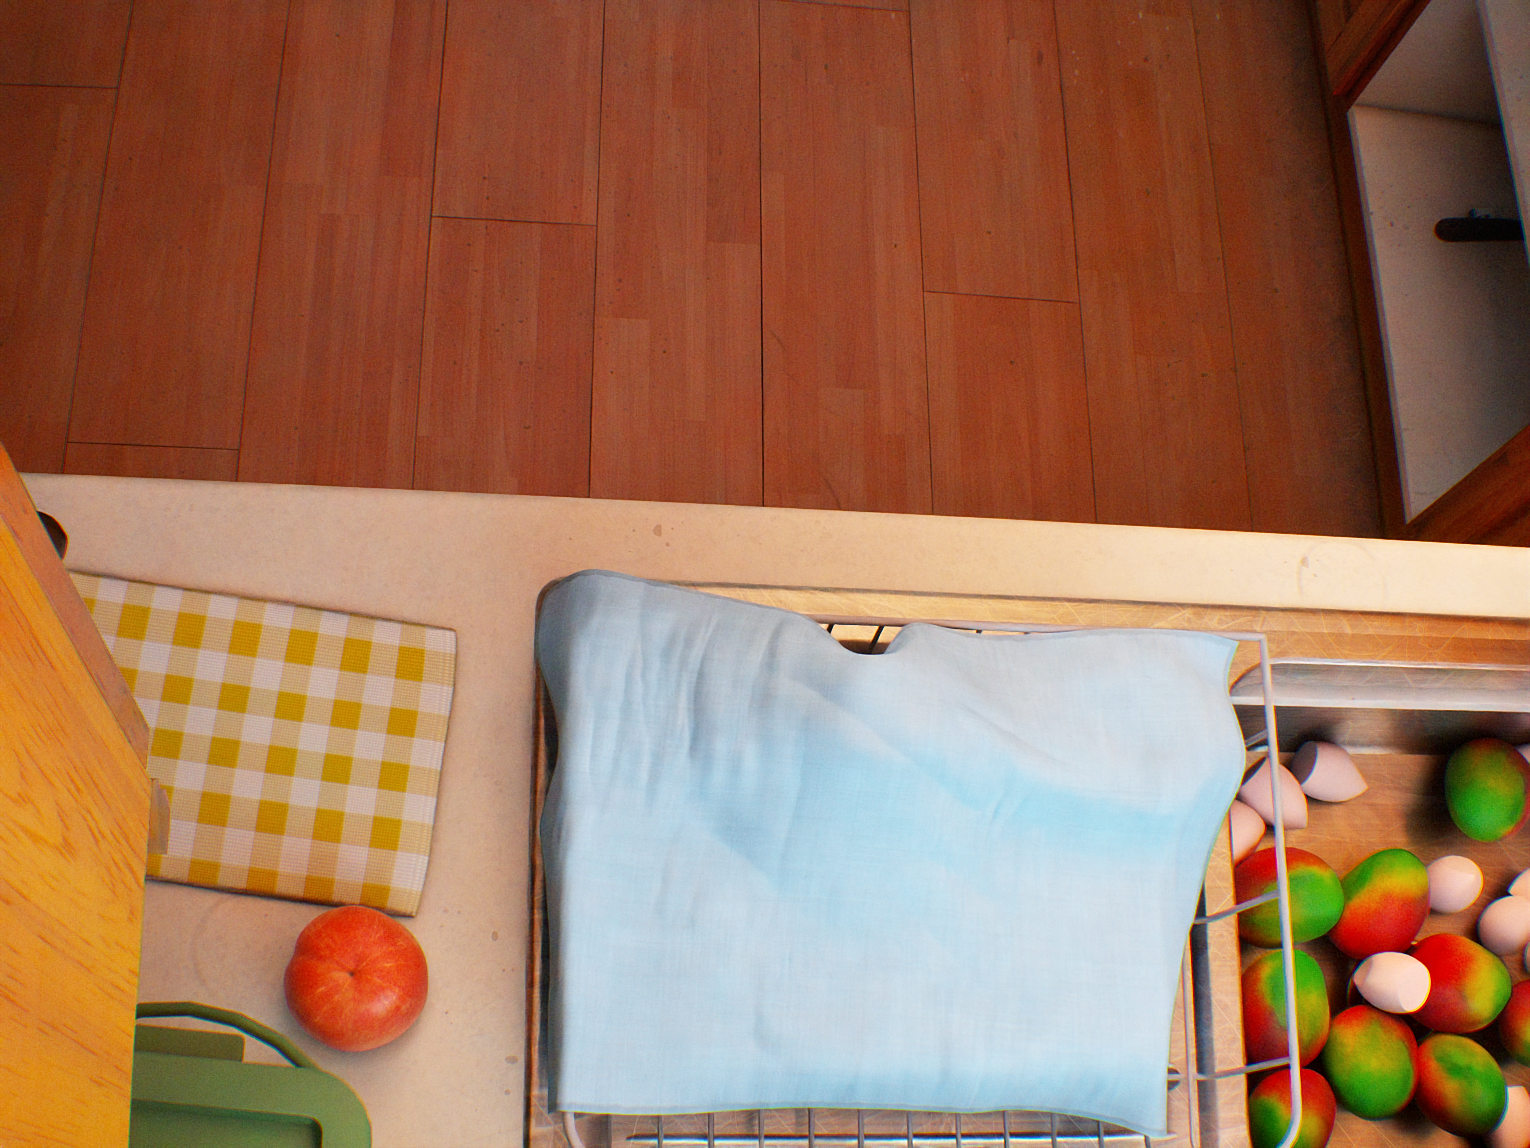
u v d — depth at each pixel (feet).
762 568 4.263
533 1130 3.785
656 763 3.703
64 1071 1.862
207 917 3.840
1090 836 3.799
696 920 3.666
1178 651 3.909
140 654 3.970
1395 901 4.566
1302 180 8.458
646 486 7.514
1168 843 3.827
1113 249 8.182
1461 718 4.766
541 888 3.949
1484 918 4.763
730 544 4.270
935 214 8.107
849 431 7.716
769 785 3.665
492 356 7.600
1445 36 7.467
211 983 3.798
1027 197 8.204
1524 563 4.555
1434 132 7.985
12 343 7.326
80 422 7.262
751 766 3.668
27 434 7.215
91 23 7.843
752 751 3.665
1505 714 4.749
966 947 3.720
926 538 4.343
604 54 8.135
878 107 8.245
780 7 8.346
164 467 7.254
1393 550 4.511
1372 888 4.581
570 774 3.661
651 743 3.706
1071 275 8.106
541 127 7.974
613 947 3.601
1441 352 7.614
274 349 7.477
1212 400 8.010
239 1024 3.357
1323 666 4.404
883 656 3.648
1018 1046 3.671
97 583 4.013
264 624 4.036
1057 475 7.787
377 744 3.984
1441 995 4.526
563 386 7.601
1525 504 6.397
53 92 7.710
